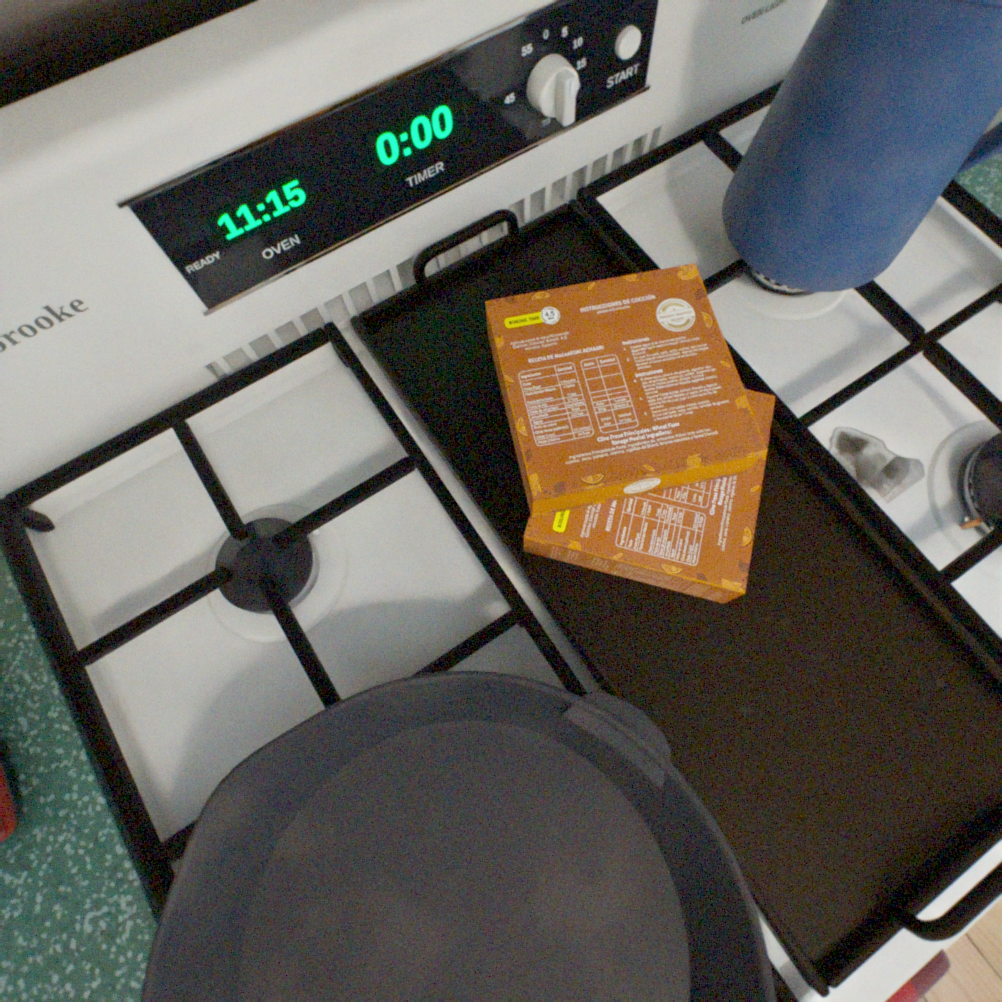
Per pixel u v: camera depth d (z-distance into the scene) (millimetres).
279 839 324
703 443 331
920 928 298
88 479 436
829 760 346
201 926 290
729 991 283
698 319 356
